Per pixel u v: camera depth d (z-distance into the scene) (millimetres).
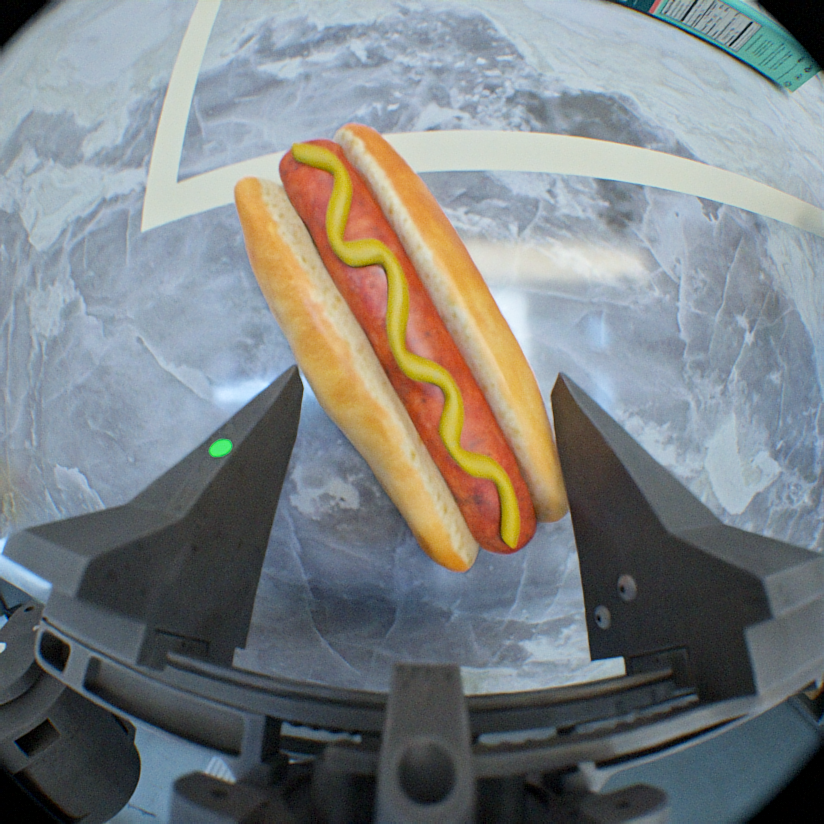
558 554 137
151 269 135
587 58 106
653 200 115
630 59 103
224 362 137
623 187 116
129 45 116
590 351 126
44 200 134
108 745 65
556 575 139
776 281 112
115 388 143
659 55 100
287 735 1180
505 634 144
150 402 142
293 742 1164
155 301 136
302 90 119
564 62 108
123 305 138
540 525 136
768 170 103
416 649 148
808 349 114
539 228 122
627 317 123
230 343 136
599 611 68
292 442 97
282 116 122
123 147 127
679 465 129
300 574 147
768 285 113
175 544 51
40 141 129
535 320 127
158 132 125
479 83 114
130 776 64
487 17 107
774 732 594
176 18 113
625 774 788
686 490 56
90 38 115
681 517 51
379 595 145
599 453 73
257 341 135
